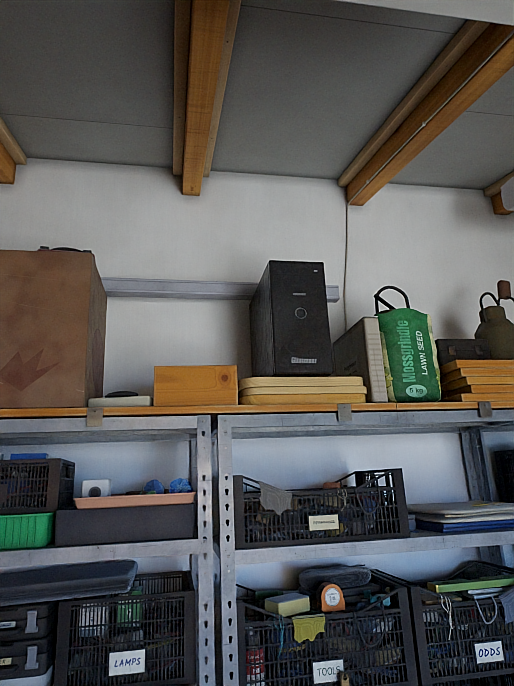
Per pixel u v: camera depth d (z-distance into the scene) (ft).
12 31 3.861
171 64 4.275
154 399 4.169
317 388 4.462
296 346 4.477
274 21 3.776
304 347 4.488
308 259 6.301
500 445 6.025
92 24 3.792
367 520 4.241
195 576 4.939
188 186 5.979
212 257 6.069
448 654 4.239
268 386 4.389
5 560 3.626
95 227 5.909
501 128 5.400
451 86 4.193
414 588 4.340
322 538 4.129
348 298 6.240
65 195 5.960
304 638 4.057
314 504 4.286
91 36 3.923
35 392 3.981
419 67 4.342
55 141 5.611
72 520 3.821
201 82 3.917
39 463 4.054
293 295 4.620
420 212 6.831
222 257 6.093
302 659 4.023
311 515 4.174
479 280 6.677
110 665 3.649
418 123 4.752
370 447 5.725
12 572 4.464
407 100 4.724
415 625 4.252
